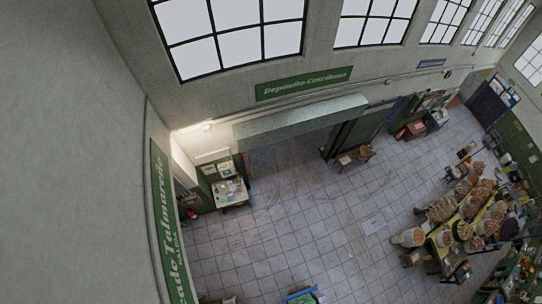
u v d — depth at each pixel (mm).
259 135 2786
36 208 418
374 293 3519
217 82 2131
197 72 2032
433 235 3371
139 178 1356
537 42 2265
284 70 2285
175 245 1541
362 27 2085
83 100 856
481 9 1920
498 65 4093
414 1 1796
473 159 5034
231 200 4158
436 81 3708
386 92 3427
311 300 2424
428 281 3389
